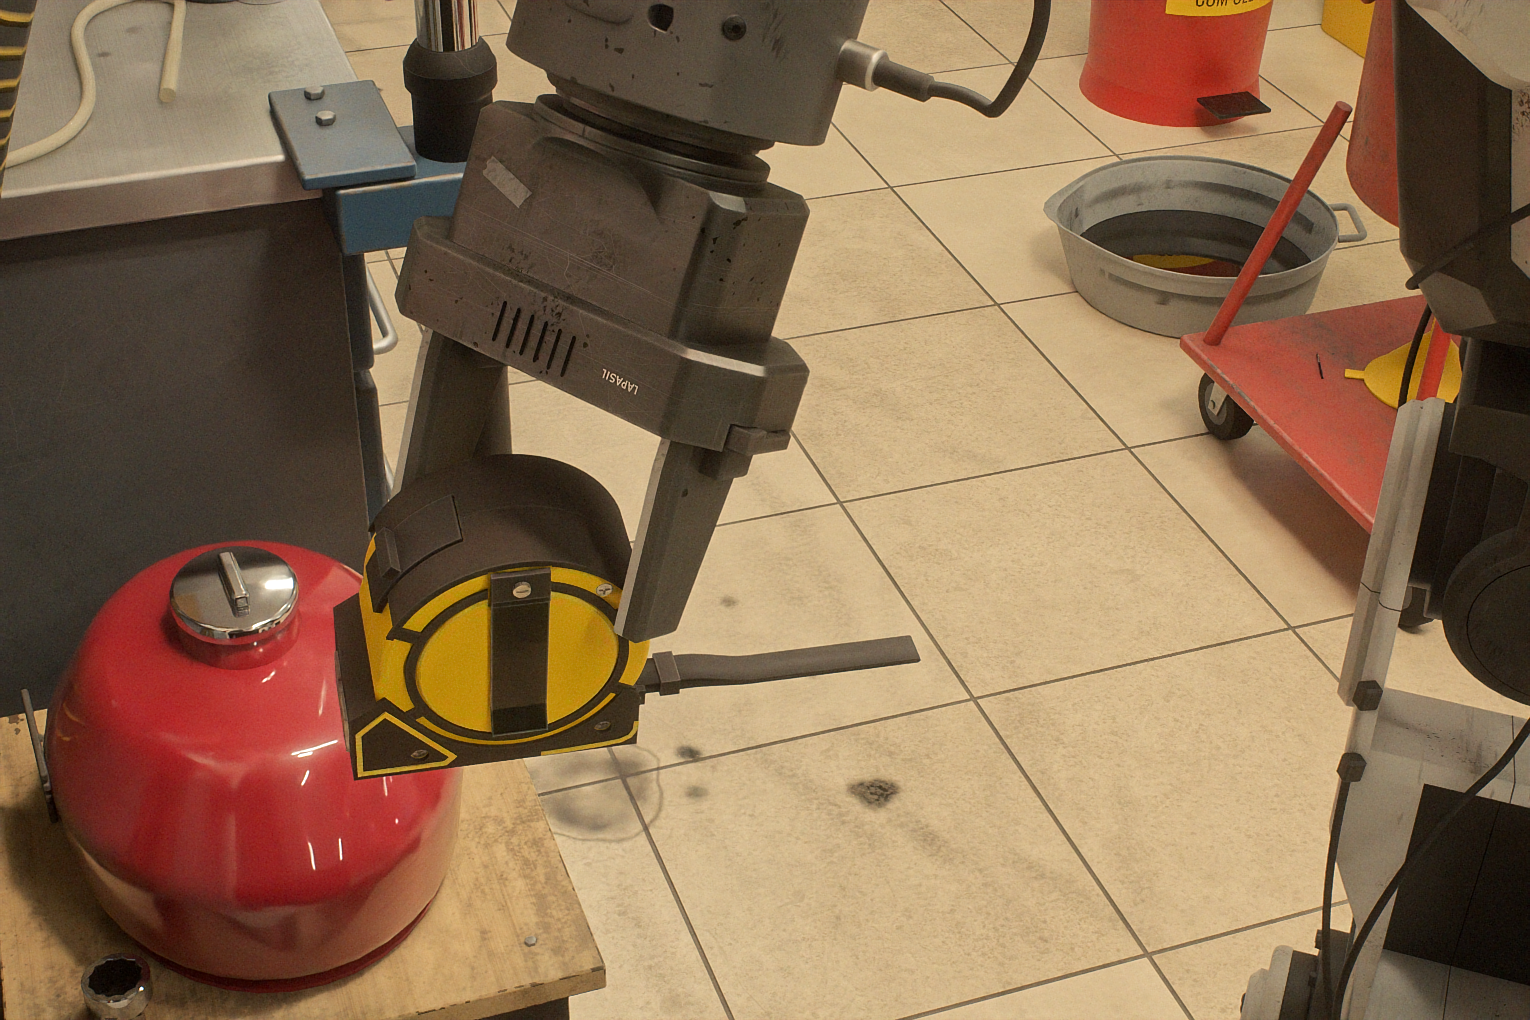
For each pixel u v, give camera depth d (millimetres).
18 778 1471
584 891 2117
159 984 1317
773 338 581
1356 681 952
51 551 1535
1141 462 2782
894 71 538
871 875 2142
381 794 1274
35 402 1467
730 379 542
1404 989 1049
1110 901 2120
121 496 1530
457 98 1390
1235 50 3601
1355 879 980
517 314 561
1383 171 2391
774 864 2153
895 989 2017
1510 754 930
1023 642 2461
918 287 3163
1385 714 999
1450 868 1019
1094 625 2490
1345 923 2097
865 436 2821
